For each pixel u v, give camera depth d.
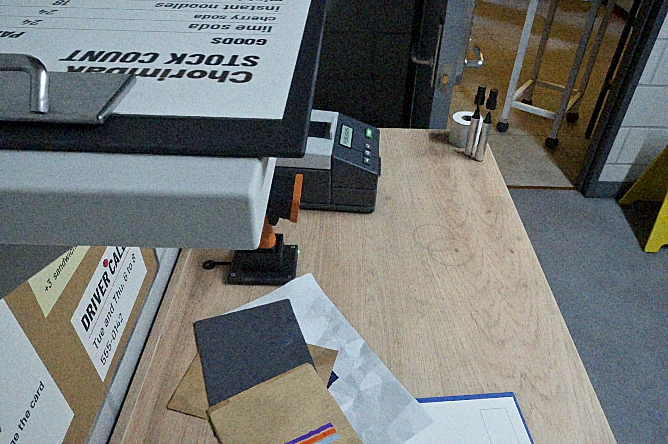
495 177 1.091
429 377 0.701
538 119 3.241
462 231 0.948
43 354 0.404
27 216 0.148
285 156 0.155
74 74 0.182
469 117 1.183
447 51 1.197
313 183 0.947
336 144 0.940
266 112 0.169
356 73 2.201
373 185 0.937
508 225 0.964
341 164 0.915
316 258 0.884
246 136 0.159
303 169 0.931
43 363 0.404
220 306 0.795
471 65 1.266
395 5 2.023
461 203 1.016
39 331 0.398
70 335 0.445
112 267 0.524
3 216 0.148
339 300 0.809
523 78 3.743
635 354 1.833
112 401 0.577
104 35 0.223
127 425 0.576
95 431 0.537
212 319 0.769
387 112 2.313
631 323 1.945
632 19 2.620
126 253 0.559
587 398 0.680
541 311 0.798
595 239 2.328
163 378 0.690
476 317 0.786
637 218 2.456
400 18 2.054
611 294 2.061
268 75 0.193
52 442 0.419
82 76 0.180
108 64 0.198
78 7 0.254
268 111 0.170
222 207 0.144
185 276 0.780
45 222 0.149
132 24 0.235
